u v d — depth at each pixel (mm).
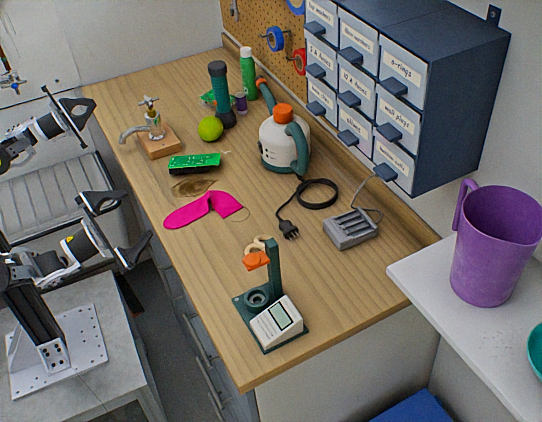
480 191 815
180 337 2084
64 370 1457
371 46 854
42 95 1713
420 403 1363
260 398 1047
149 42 1803
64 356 1452
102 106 1663
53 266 997
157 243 1517
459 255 818
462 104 834
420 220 1193
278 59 1516
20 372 1457
